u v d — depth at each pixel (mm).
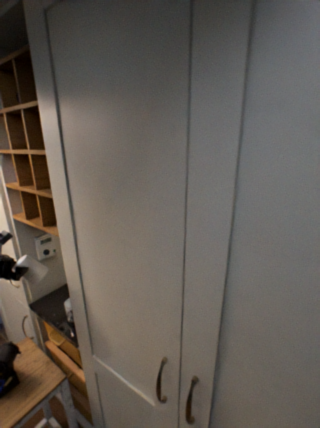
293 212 312
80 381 1047
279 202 319
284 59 271
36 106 642
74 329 947
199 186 378
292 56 266
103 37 419
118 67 417
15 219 975
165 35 342
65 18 462
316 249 307
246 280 382
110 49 417
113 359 744
